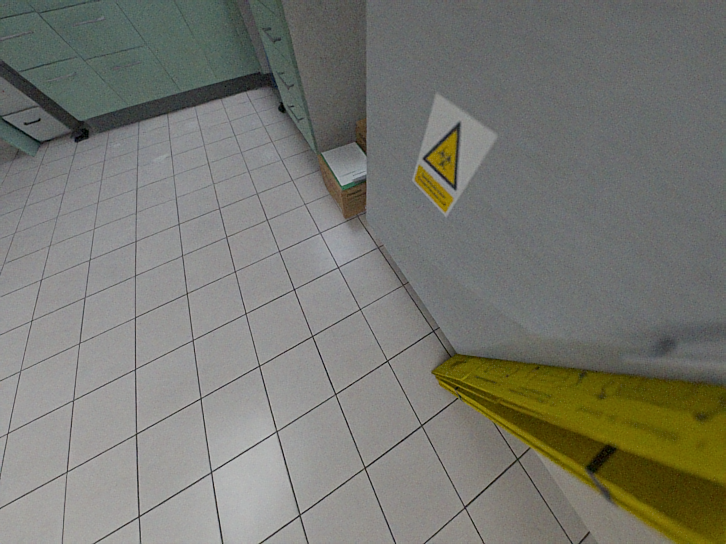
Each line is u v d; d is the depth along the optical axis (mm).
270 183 1186
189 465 616
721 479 112
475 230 332
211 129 1466
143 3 1124
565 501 559
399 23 279
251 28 1373
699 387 164
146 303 862
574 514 546
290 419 667
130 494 585
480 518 550
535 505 558
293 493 584
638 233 162
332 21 690
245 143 1375
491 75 208
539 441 289
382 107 408
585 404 218
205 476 604
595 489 225
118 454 629
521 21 168
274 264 937
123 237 1029
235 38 1420
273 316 826
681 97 118
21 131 1362
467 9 199
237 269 929
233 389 710
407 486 585
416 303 839
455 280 458
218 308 846
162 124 1518
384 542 534
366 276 900
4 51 1017
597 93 149
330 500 575
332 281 892
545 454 289
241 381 721
